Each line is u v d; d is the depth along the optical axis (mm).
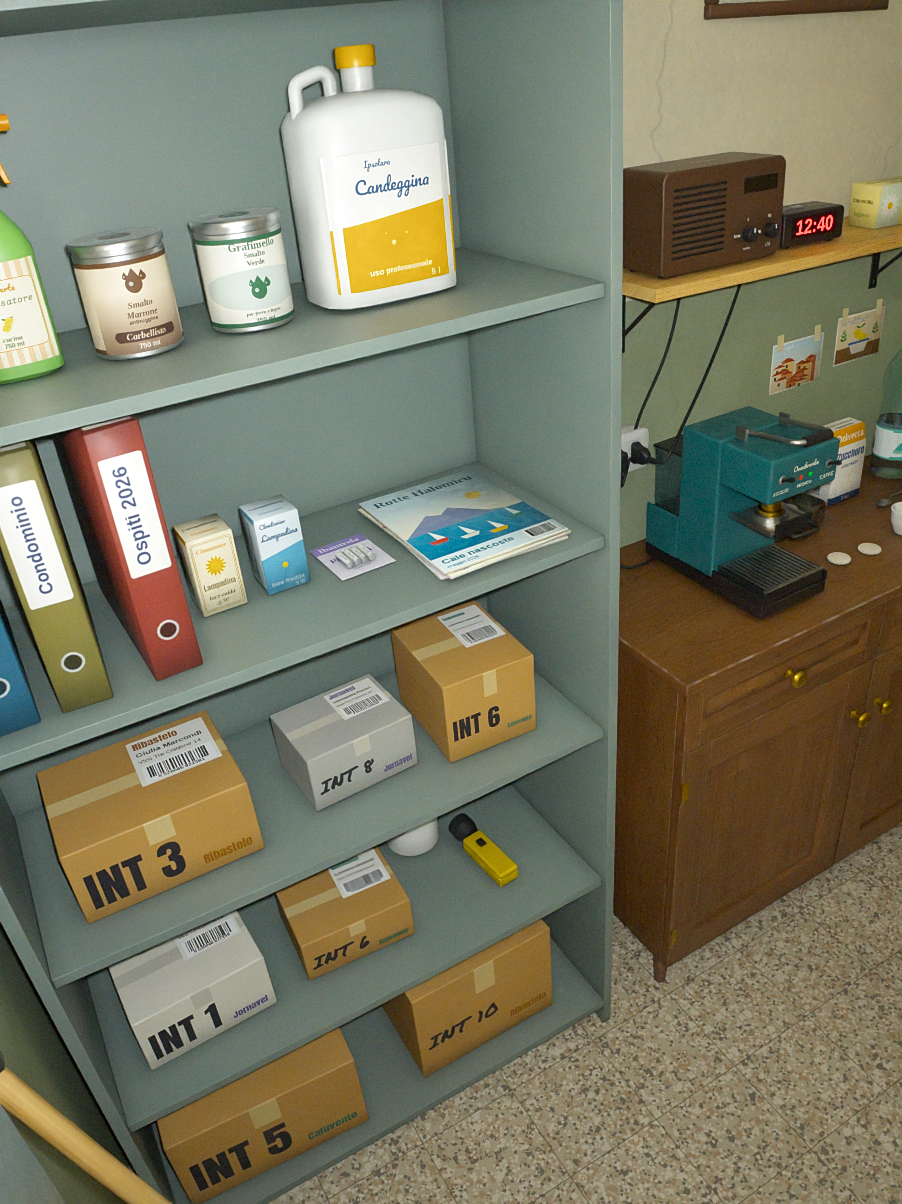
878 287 1927
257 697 1570
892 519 1805
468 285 1183
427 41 1245
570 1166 1658
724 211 1431
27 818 1429
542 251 1224
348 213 1055
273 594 1261
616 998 1950
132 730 1477
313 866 1308
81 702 1064
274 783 1461
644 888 1838
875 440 2016
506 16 1124
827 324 1896
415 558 1312
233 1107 1524
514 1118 1745
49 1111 724
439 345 1457
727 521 1624
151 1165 1452
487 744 1480
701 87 1505
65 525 1284
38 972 1133
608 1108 1746
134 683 1104
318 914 1558
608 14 973
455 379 1498
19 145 1063
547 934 1744
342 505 1485
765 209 1470
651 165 1434
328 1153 1640
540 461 1404
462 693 1407
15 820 1427
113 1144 1564
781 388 1907
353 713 1432
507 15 1121
